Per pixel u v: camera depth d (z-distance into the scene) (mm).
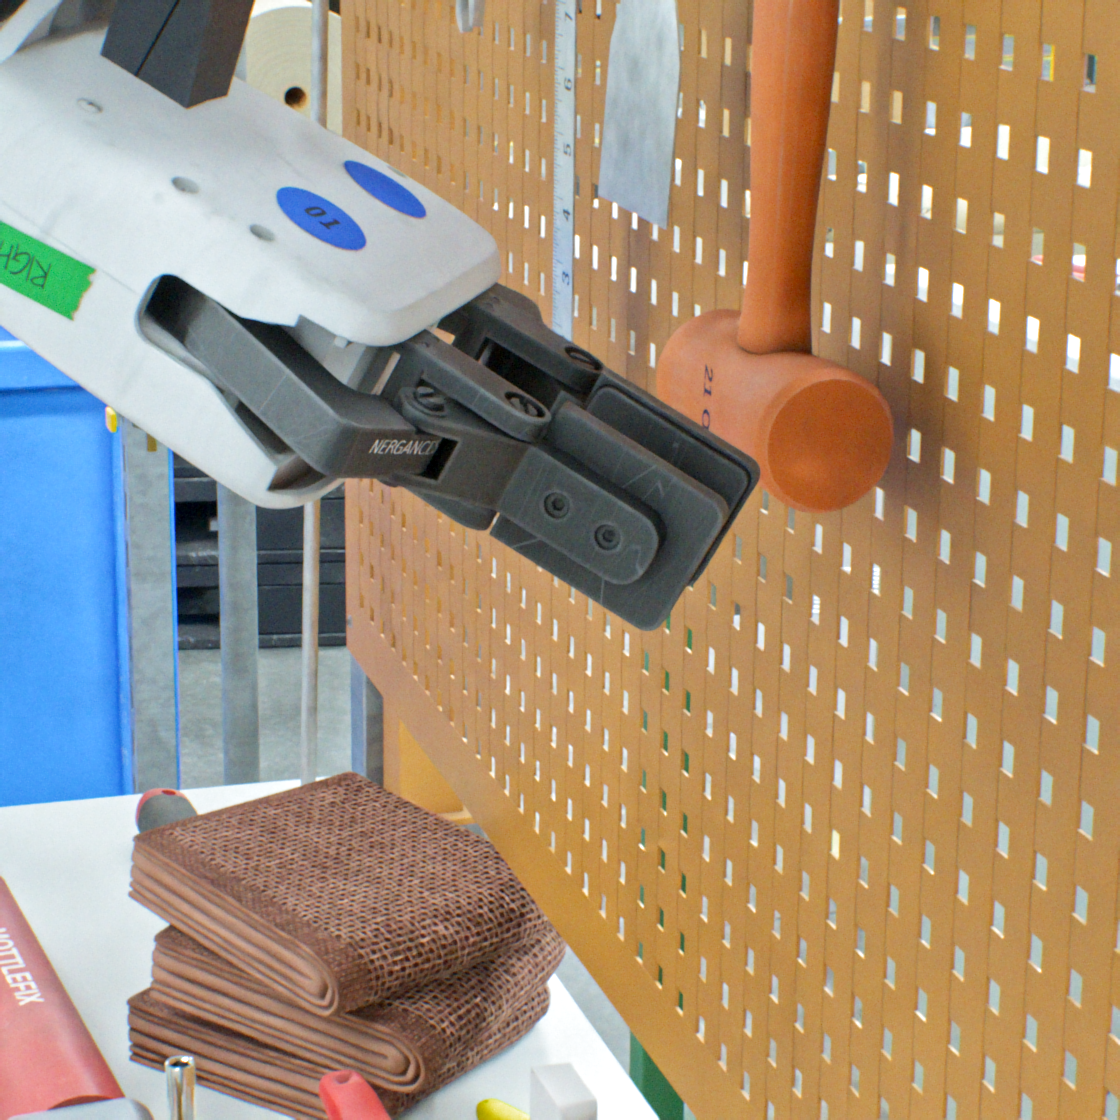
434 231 621
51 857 1675
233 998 1370
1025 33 811
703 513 584
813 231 895
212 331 571
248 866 1389
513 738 1385
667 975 1182
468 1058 1401
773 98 878
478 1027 1367
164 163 574
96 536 3286
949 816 900
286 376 559
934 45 13817
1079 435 797
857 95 929
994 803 867
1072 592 808
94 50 601
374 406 564
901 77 895
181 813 1663
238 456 573
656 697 1170
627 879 1226
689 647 3079
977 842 881
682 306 1106
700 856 1132
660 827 1178
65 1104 1267
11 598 3281
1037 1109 853
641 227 1146
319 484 591
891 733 939
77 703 3334
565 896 1317
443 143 1431
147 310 585
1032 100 810
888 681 938
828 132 955
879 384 929
